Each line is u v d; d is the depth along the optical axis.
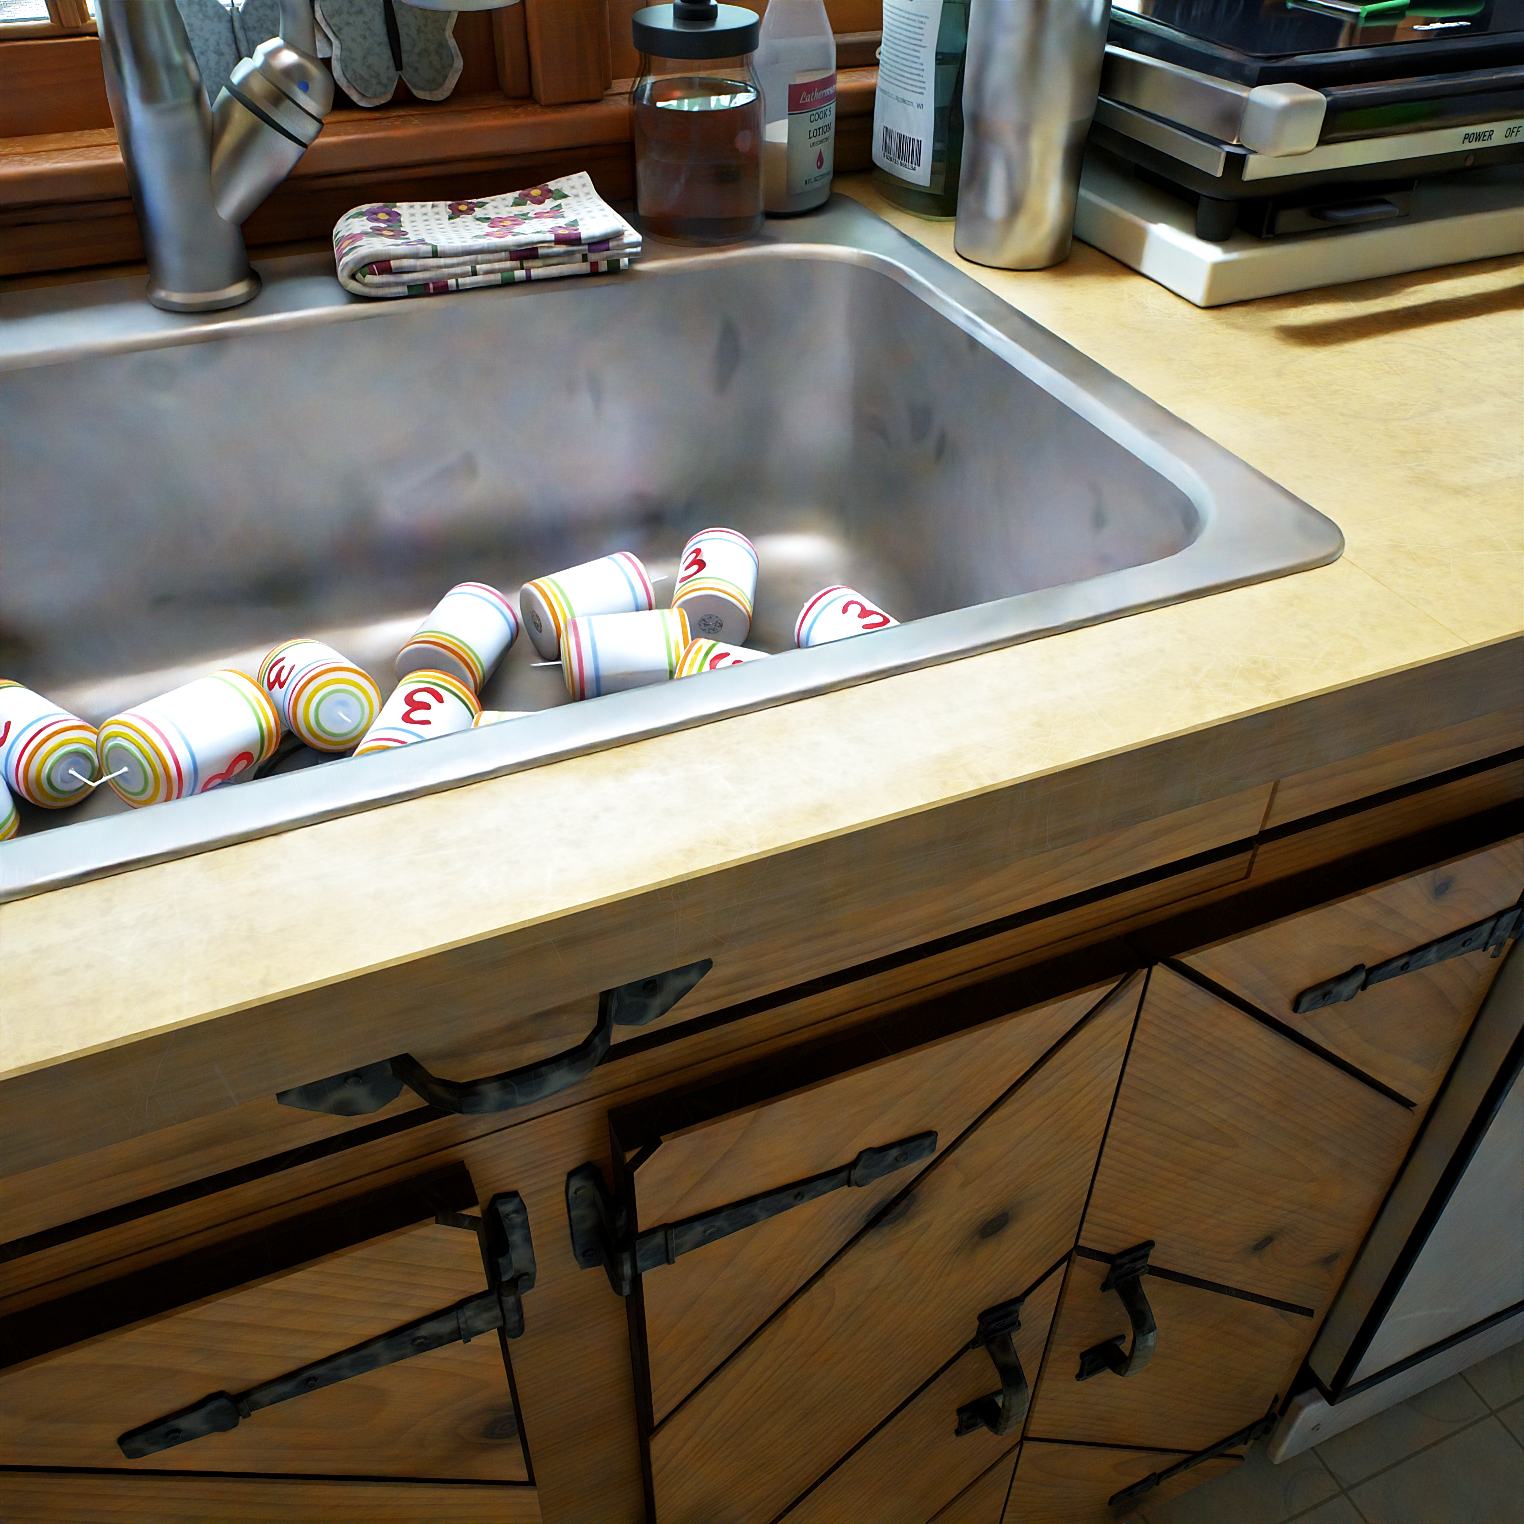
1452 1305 1.044
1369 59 0.766
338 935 0.419
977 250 0.853
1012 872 0.549
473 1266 0.519
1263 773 0.537
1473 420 0.700
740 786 0.474
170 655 0.848
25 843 0.444
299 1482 0.558
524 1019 0.484
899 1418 0.762
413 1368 0.543
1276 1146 0.753
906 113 0.889
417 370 0.822
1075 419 0.715
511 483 0.885
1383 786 0.626
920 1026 0.565
